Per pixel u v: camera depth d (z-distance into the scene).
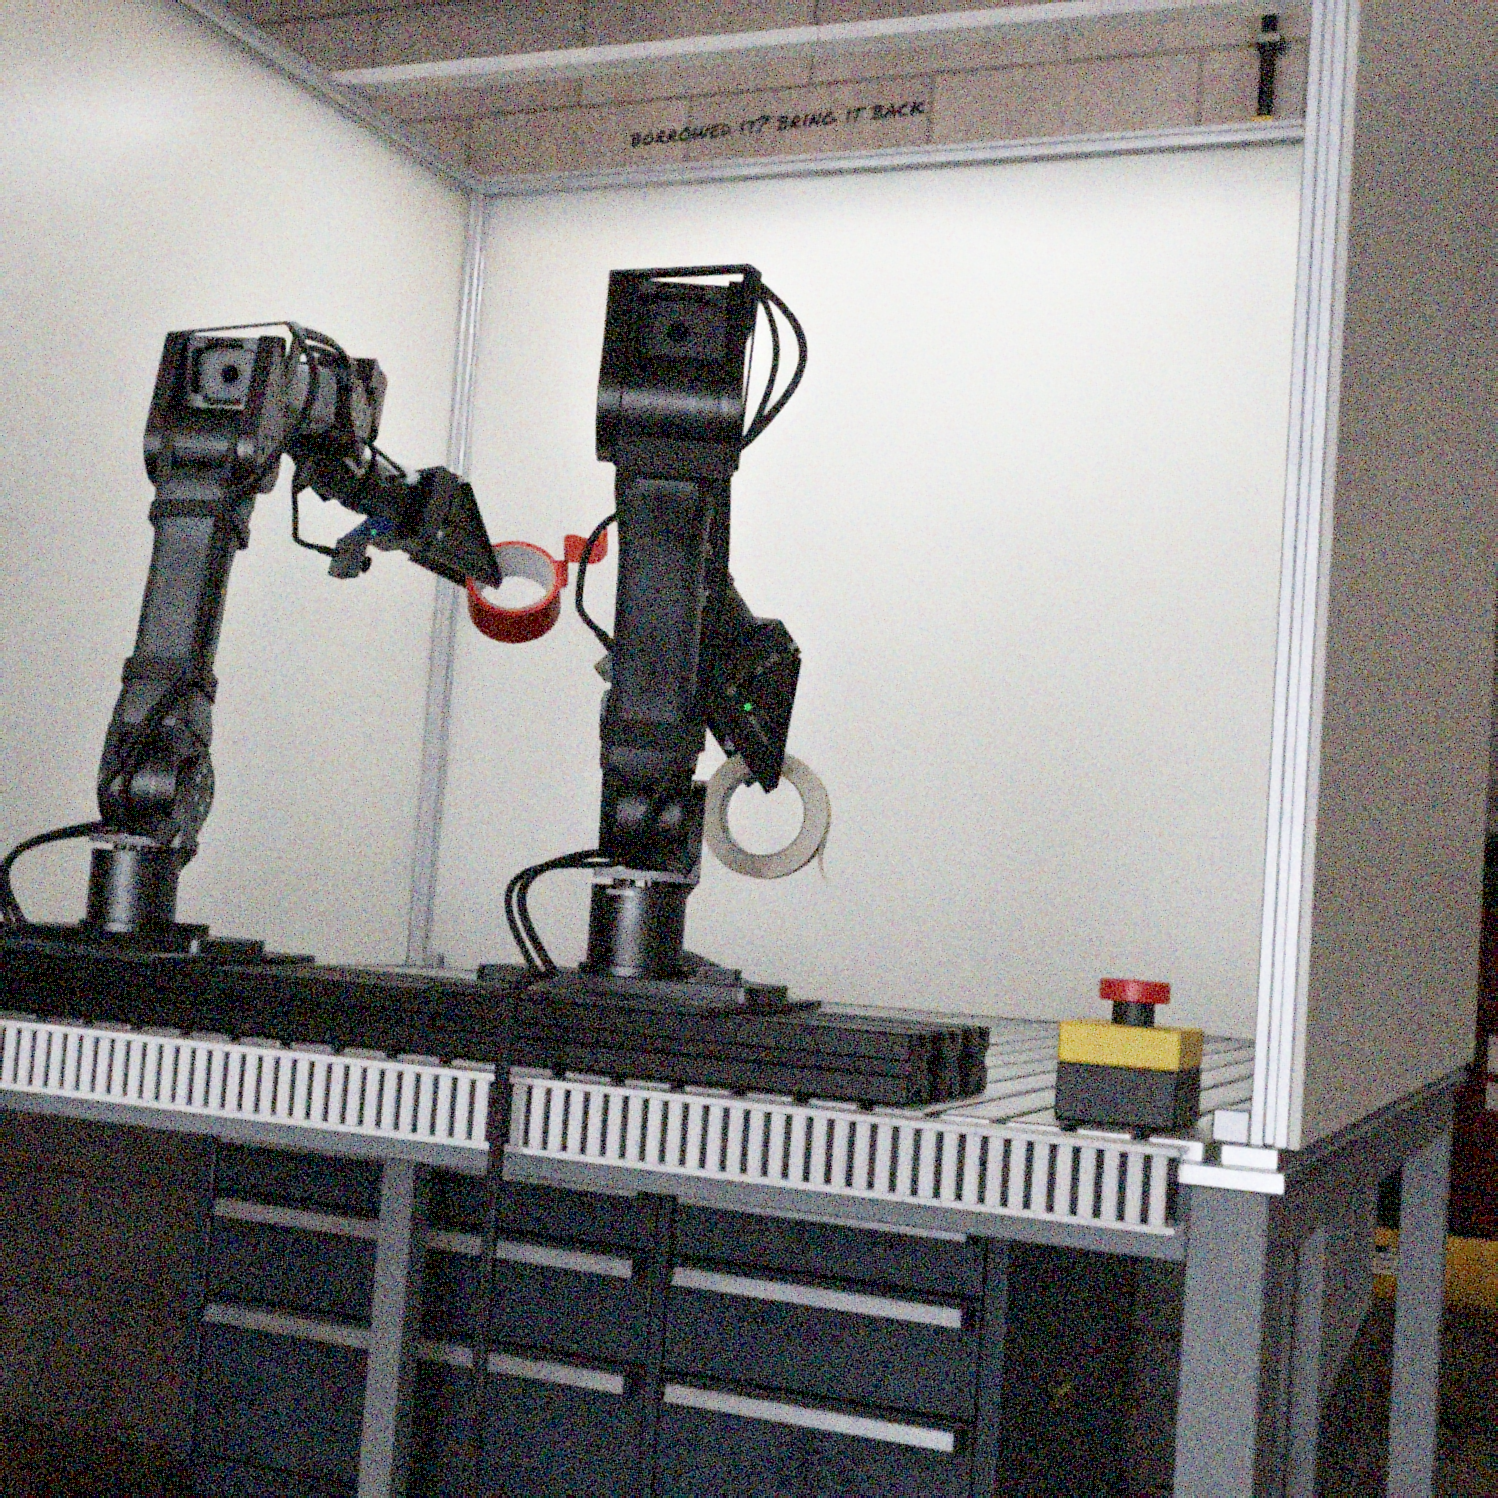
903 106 3.289
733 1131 1.225
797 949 2.440
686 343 1.361
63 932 1.520
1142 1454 2.970
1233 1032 2.248
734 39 2.206
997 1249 2.427
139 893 1.518
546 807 2.577
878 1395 2.471
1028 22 2.089
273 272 2.312
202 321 2.205
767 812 2.468
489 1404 2.666
